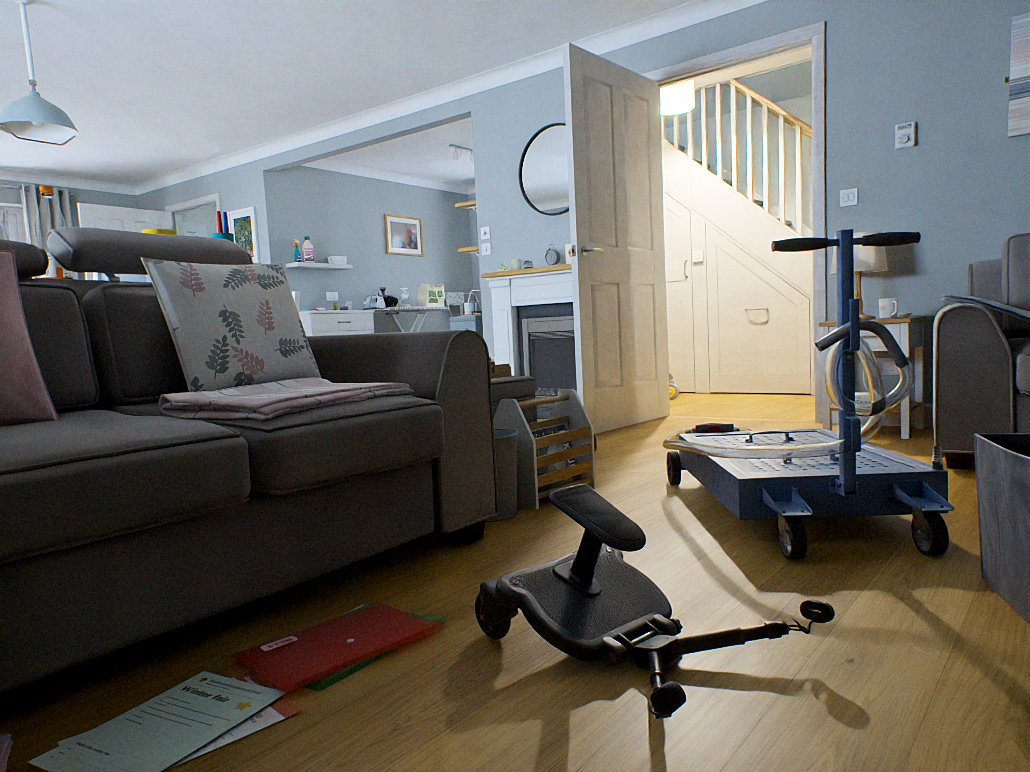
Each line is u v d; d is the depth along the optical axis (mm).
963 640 1370
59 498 1190
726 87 6586
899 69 3734
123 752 1127
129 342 1884
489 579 1805
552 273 4881
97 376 1899
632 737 1095
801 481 1941
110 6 4000
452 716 1178
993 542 1577
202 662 1430
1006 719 1110
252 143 6794
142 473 1289
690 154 5907
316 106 5794
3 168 7403
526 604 1353
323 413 1633
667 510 2376
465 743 1101
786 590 1644
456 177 8665
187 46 4551
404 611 1627
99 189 8162
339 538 1715
